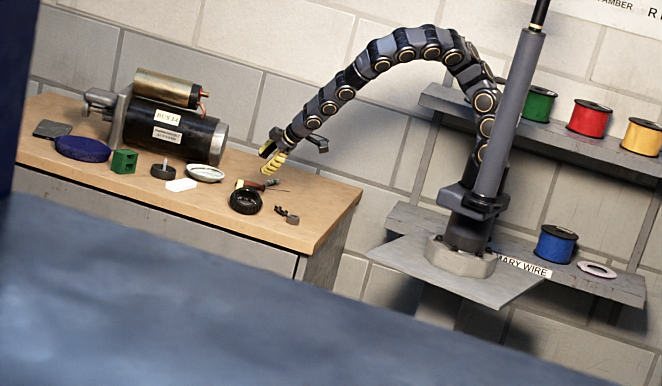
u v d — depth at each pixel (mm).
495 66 3250
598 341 3439
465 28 3233
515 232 3385
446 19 3235
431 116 3327
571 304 3420
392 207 3432
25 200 415
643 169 3059
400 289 3506
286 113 3405
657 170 3053
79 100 3515
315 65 3345
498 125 2730
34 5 393
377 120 3360
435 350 386
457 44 2746
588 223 3335
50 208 414
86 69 3481
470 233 2905
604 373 3466
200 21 3371
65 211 415
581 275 3202
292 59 3352
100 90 3180
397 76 3310
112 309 352
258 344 356
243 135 3451
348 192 3354
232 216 2909
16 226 391
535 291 3429
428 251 2958
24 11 387
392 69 3307
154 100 3470
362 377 353
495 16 3207
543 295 3428
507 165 2876
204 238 2948
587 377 399
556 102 3247
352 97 2810
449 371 374
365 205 3446
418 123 3340
